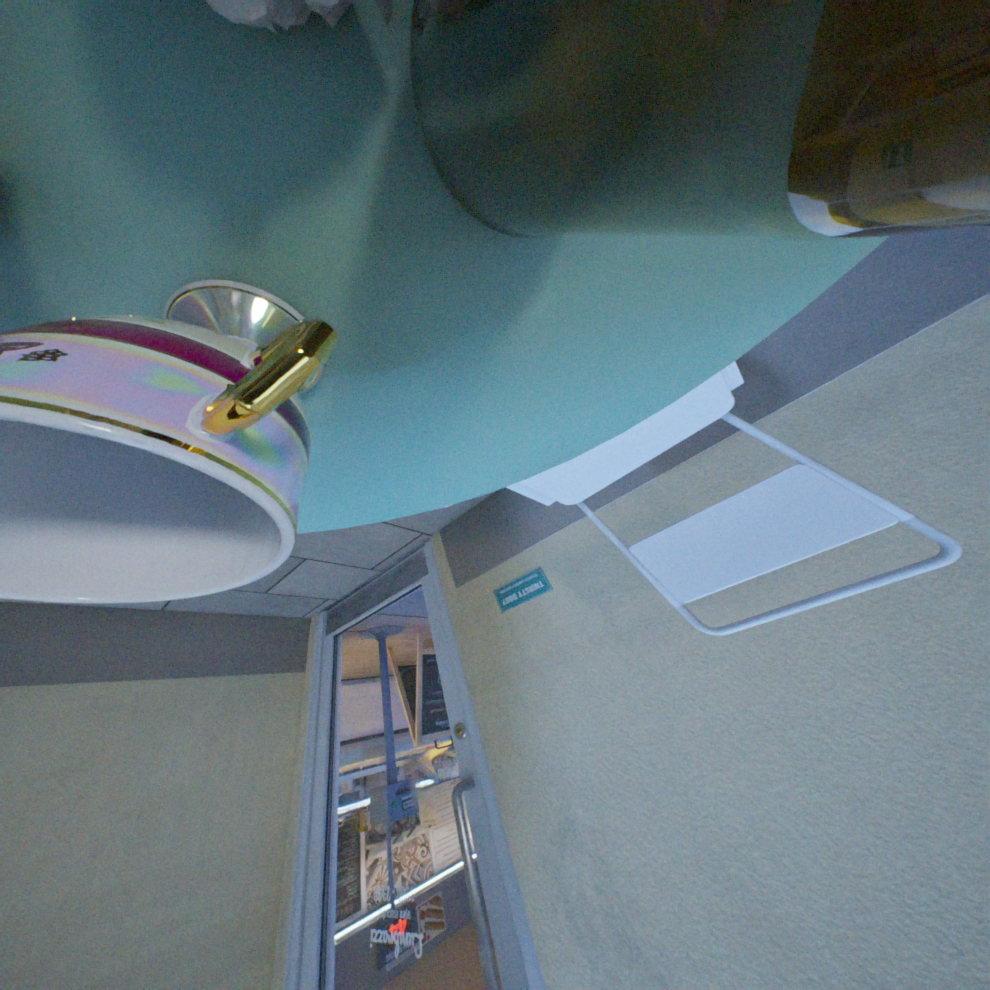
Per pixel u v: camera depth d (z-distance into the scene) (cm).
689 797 57.2
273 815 122.2
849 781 47.4
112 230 8.8
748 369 83.8
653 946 52.5
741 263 13.1
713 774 56.6
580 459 59.5
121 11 6.5
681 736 61.4
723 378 50.9
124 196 8.4
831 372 71.3
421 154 8.9
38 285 9.3
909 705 46.9
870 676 50.3
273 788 127.5
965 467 53.3
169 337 5.2
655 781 61.0
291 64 7.4
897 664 49.1
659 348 15.5
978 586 47.5
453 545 131.1
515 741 81.2
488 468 19.8
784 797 50.5
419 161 9.0
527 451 19.4
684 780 58.6
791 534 50.3
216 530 7.2
